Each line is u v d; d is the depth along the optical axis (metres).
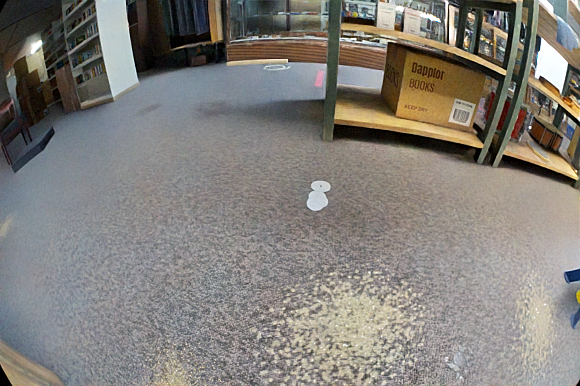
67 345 0.247
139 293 0.405
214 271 0.469
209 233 0.549
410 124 0.812
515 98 0.578
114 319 0.343
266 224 0.575
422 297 0.407
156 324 0.359
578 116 0.416
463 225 0.549
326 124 0.835
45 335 0.229
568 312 0.215
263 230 0.560
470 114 0.761
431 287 0.422
